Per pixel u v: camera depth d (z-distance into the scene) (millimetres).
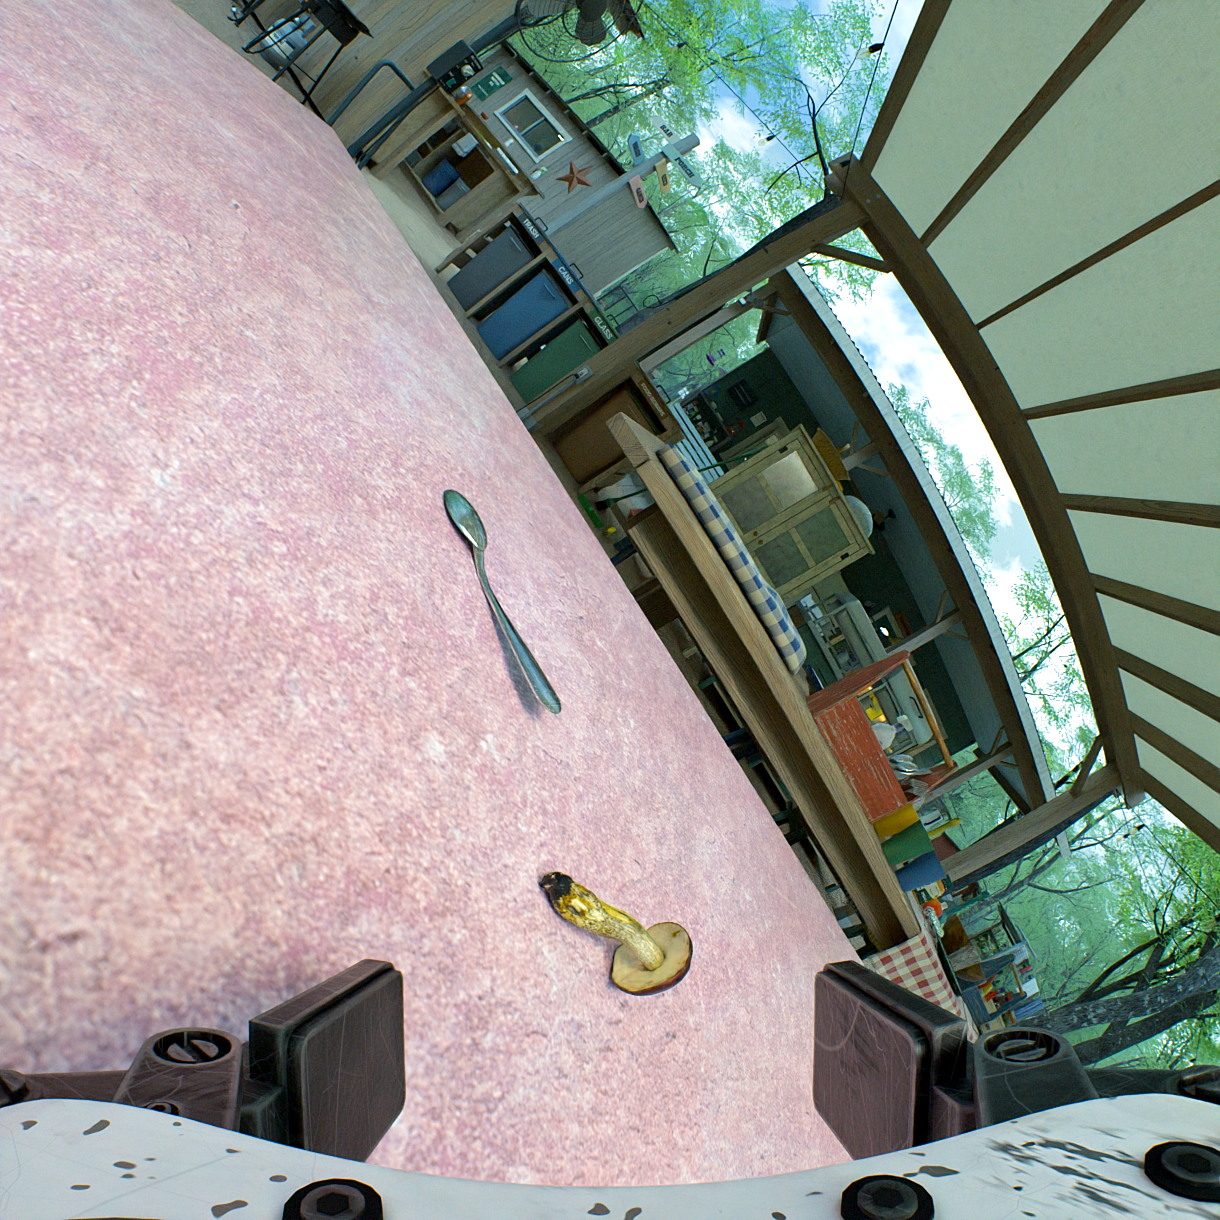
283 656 137
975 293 2448
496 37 1155
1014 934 9542
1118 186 1159
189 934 75
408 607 203
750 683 1097
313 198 309
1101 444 2119
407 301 384
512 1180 93
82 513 92
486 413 415
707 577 993
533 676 242
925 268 2488
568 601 360
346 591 175
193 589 117
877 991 64
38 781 63
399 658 183
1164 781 2746
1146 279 1301
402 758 159
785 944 365
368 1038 62
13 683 65
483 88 6516
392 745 158
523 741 226
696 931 260
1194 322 1196
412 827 147
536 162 6755
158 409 126
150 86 167
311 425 199
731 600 995
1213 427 1345
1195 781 2319
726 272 2754
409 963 117
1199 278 1077
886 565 7350
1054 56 1013
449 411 347
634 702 368
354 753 143
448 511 275
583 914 174
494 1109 105
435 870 144
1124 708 2804
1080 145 1182
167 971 67
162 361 133
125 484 107
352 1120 52
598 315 3244
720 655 1095
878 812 1167
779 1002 295
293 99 378
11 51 89
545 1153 106
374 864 127
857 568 7443
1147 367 1559
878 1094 53
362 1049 60
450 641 218
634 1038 168
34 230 93
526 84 6411
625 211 7411
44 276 95
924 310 2700
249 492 151
